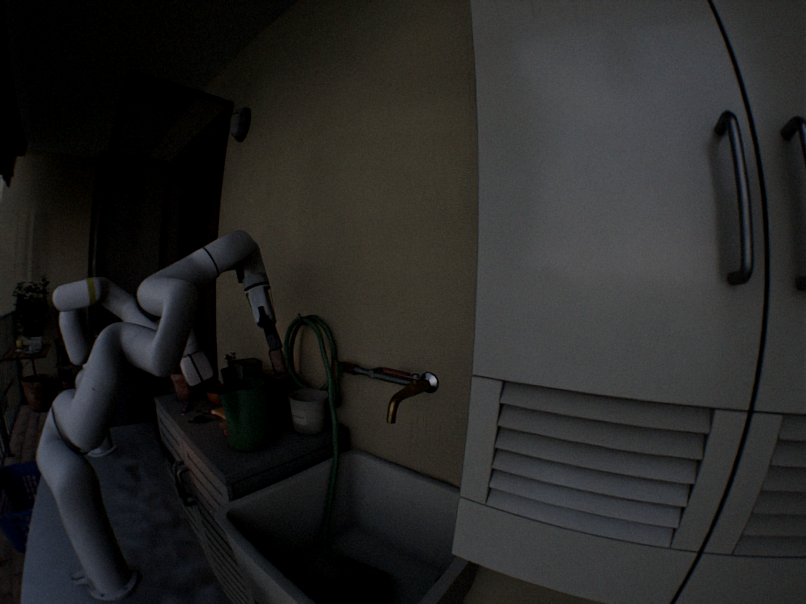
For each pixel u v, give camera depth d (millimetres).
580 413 266
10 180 1675
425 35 778
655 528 218
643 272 232
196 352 987
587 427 268
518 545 296
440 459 797
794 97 120
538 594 618
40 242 2202
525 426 299
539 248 288
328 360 938
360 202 935
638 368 236
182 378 1005
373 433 931
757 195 163
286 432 900
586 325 264
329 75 1020
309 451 841
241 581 691
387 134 870
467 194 737
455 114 742
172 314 530
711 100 175
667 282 220
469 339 747
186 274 627
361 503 904
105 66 1280
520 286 300
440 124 769
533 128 282
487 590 705
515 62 285
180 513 665
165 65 1474
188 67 1557
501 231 309
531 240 292
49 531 411
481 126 315
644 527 225
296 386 1075
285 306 1168
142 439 994
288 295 1155
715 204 189
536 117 279
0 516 607
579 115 254
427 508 769
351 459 914
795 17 88
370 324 924
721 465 182
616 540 234
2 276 1862
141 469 809
